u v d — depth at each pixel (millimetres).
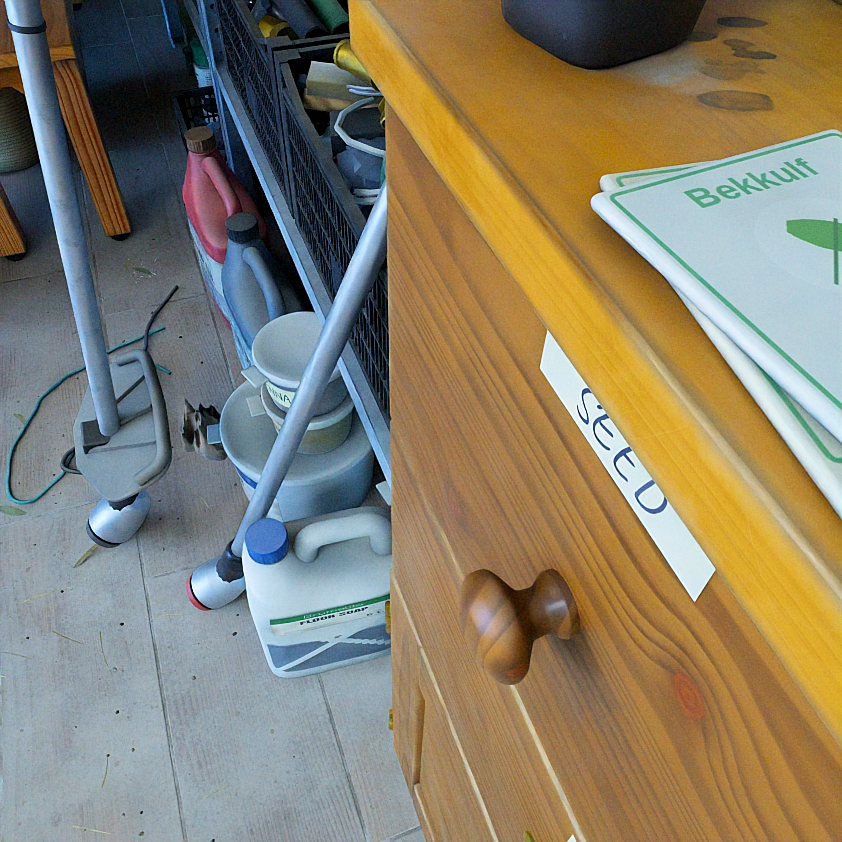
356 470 1081
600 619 214
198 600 1025
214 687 988
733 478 133
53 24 1304
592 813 265
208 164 1269
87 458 950
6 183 1727
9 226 1474
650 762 207
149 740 943
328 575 873
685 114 210
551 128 203
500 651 218
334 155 755
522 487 247
